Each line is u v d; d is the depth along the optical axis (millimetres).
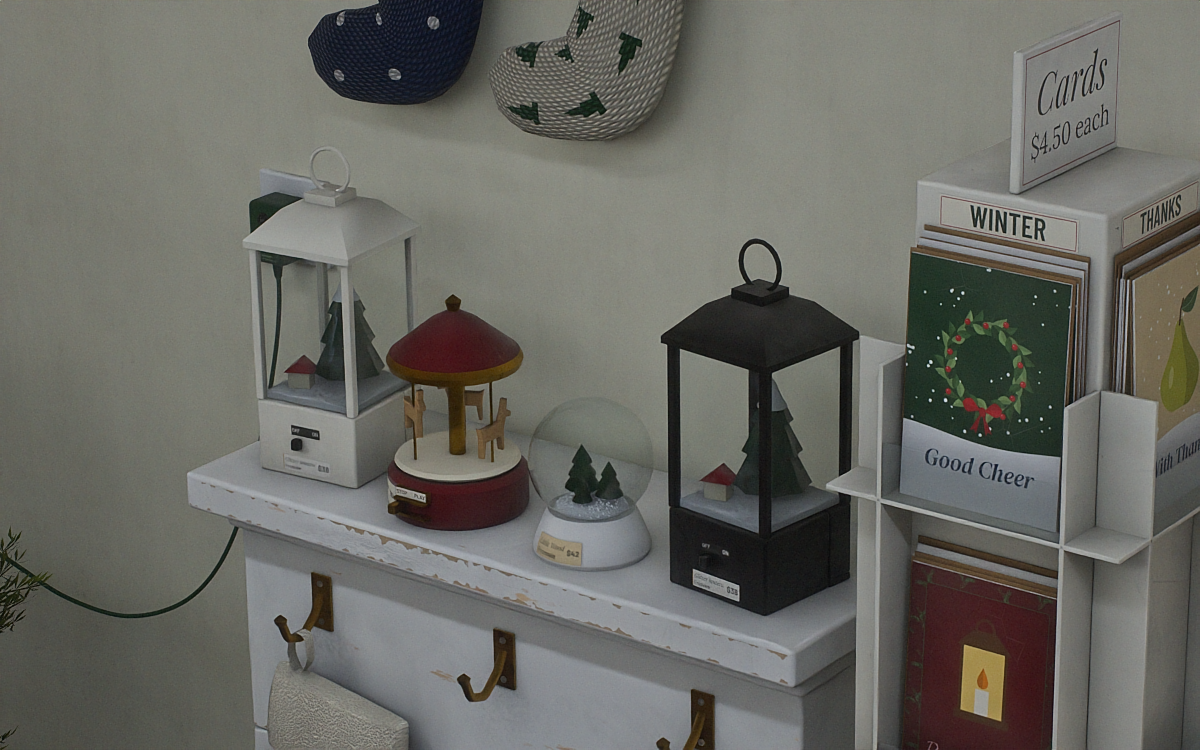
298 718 2950
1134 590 2333
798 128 2770
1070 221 2278
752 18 2766
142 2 3199
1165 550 2437
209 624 3398
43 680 3589
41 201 3369
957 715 2437
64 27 3275
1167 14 2530
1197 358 2370
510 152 2970
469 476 2814
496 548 2788
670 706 2748
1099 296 2282
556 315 2992
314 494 2906
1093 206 2279
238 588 3356
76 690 3559
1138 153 2394
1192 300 2351
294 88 3109
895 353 2400
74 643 3539
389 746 2907
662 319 2918
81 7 3252
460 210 3026
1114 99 2389
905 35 2679
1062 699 2352
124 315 3342
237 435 3292
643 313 2930
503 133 2968
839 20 2714
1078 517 2315
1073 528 2312
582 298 2968
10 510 3540
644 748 2780
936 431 2367
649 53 2770
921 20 2666
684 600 2683
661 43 2763
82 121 3298
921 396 2368
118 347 3362
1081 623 2352
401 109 3035
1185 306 2343
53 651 3564
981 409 2340
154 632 3454
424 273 3076
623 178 2899
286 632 2928
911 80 2688
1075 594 2335
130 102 3249
